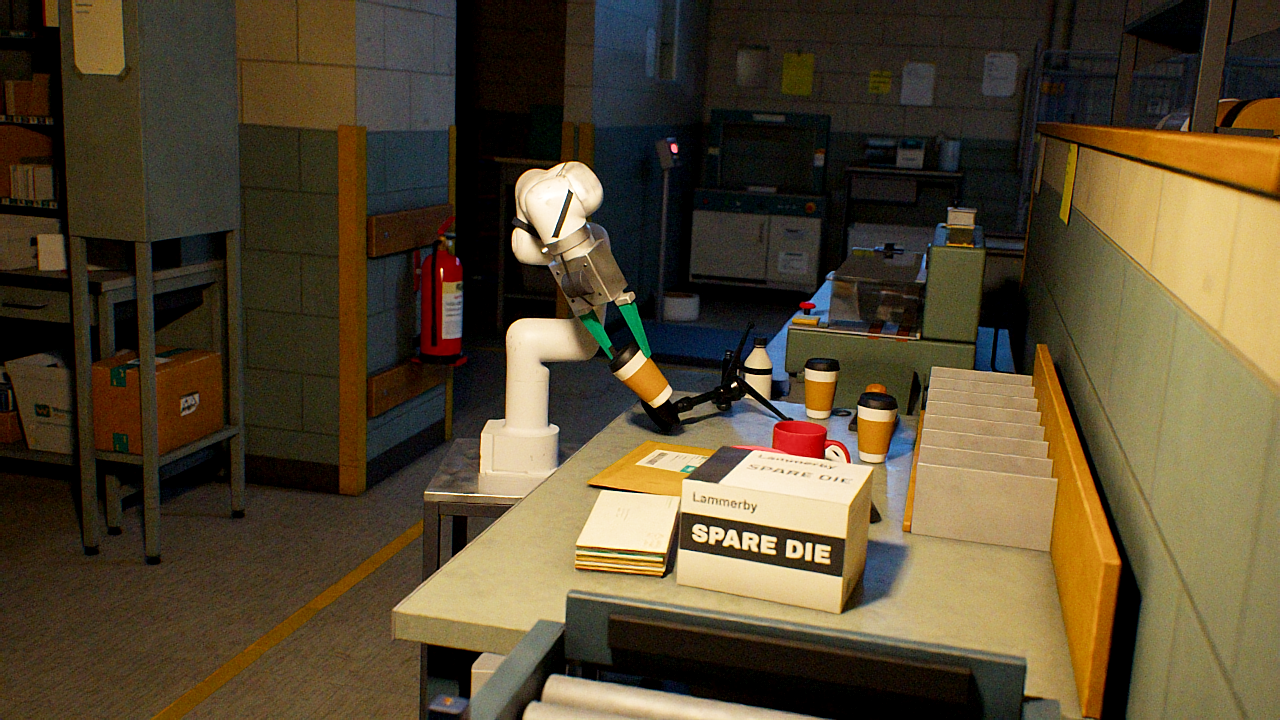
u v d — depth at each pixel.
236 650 3.081
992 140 8.768
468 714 1.058
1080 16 8.492
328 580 3.536
